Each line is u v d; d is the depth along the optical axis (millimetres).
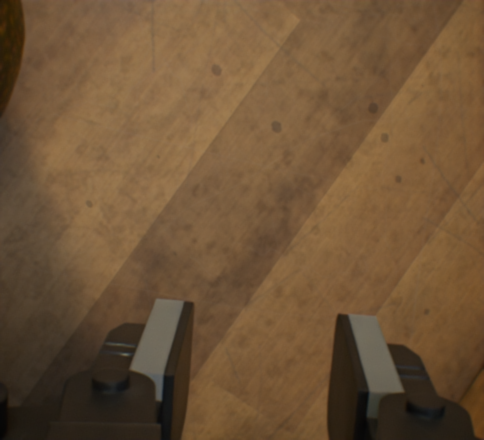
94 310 273
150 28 265
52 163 262
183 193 276
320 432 307
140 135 269
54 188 263
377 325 152
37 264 265
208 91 274
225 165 279
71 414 109
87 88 262
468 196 310
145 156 271
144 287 277
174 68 269
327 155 290
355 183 295
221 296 286
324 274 297
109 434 94
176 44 268
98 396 114
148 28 264
